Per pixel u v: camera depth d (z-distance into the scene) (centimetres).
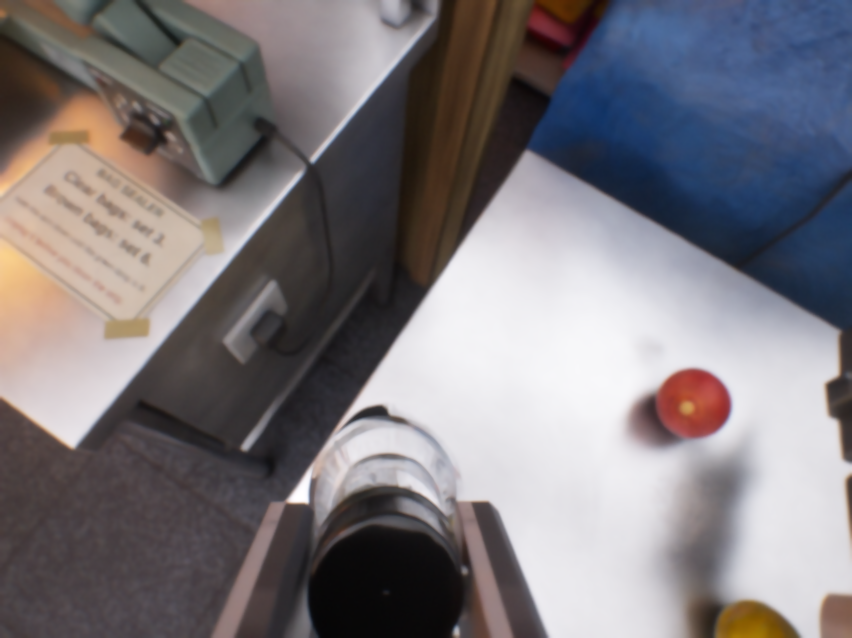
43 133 52.1
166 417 61.2
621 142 74.7
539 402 59.0
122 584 115.4
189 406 60.5
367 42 58.5
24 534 116.8
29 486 119.9
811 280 75.2
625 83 67.4
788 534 56.6
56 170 50.9
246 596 8.5
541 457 57.1
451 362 59.6
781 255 74.7
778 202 67.8
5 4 49.5
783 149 63.0
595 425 58.6
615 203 67.6
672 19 61.5
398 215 120.9
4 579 113.8
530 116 161.9
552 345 61.1
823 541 56.6
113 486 121.3
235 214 51.0
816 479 58.7
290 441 127.5
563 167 83.6
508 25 65.7
